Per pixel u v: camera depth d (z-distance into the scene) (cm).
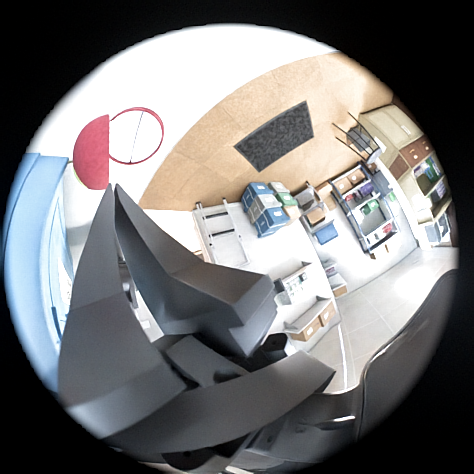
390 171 75.4
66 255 11.2
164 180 109.2
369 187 170.2
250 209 183.4
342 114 66.1
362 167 166.5
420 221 51.1
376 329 88.7
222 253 164.8
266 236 193.1
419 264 81.0
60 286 6.6
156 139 8.2
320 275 191.2
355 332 117.4
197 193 148.2
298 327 136.4
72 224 11.9
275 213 156.7
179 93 6.3
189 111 8.8
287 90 49.8
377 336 78.0
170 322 5.3
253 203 173.4
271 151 120.7
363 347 82.7
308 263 185.5
